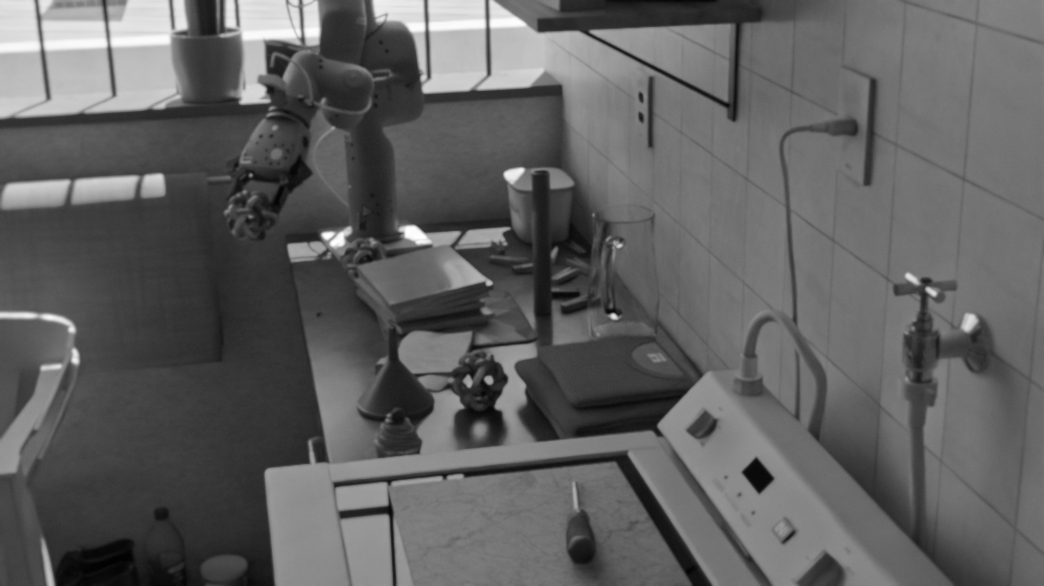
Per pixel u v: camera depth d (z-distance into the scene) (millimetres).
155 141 2992
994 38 1358
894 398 1632
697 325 2320
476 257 2890
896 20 1551
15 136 2934
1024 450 1366
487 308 2540
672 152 2375
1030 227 1323
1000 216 1374
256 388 3201
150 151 2996
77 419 3142
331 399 2232
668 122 2383
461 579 1536
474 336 2442
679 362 2349
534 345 2431
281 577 1539
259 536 3312
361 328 2523
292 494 1719
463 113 3102
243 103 2984
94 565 3147
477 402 2178
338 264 2864
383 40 2855
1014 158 1340
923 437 1455
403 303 2464
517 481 1750
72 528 3217
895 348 1619
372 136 2867
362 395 2200
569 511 1675
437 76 3210
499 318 2547
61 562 3149
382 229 2934
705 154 2211
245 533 3303
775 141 1923
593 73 2839
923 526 1487
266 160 2483
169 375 3152
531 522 1652
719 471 1720
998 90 1358
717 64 2123
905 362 1425
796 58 1829
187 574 3306
